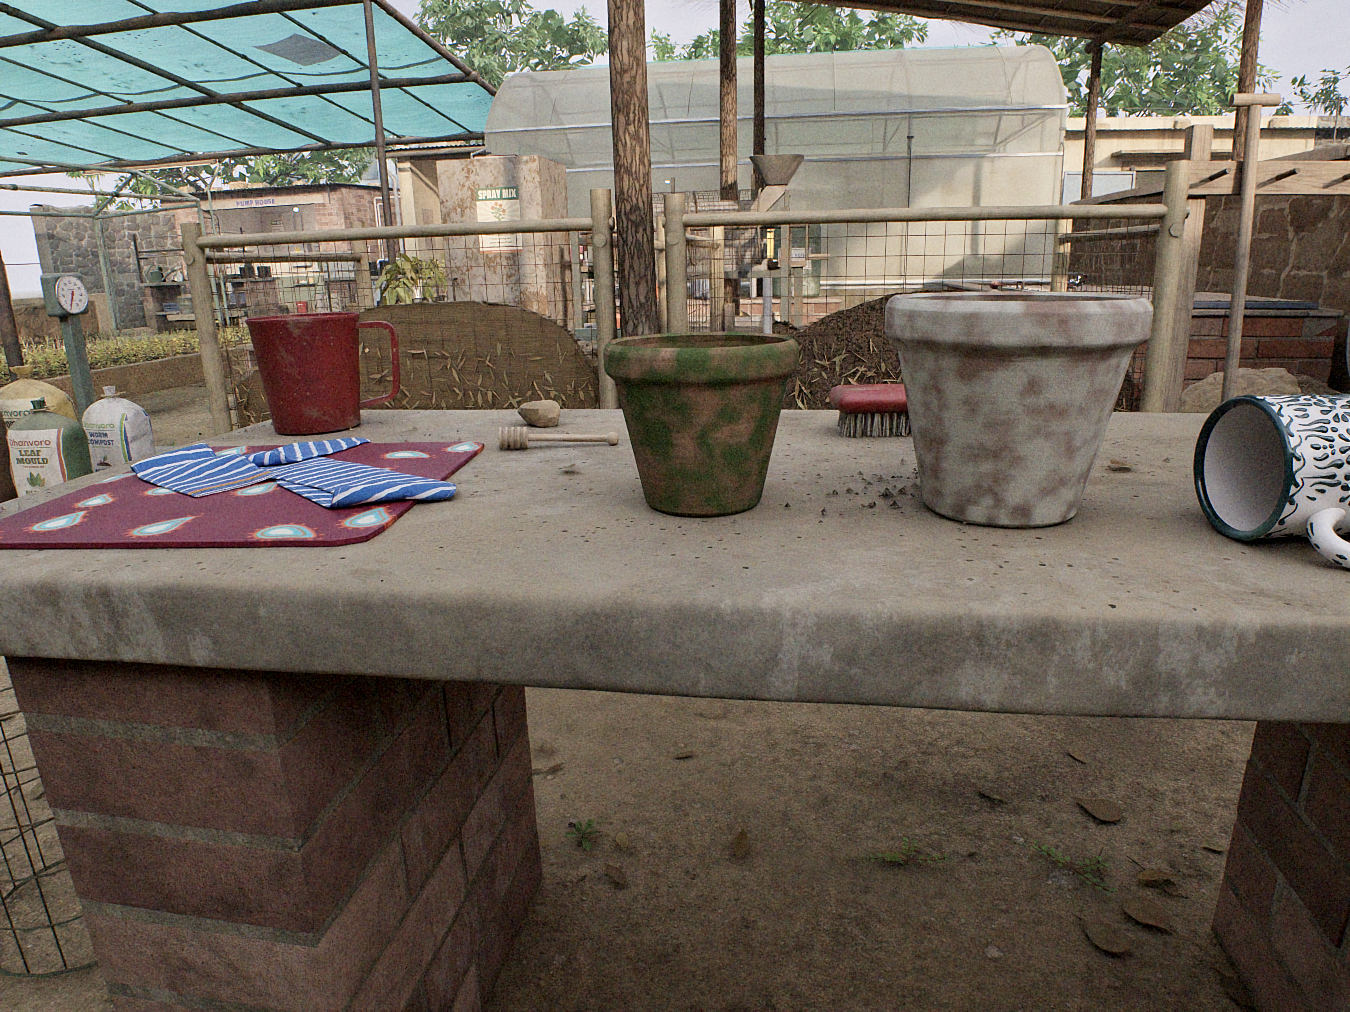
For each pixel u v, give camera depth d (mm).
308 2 5930
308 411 870
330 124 9222
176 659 488
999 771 1366
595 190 2011
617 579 453
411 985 751
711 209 4212
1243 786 947
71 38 6435
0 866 1176
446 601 449
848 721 1535
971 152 7227
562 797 1326
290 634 469
